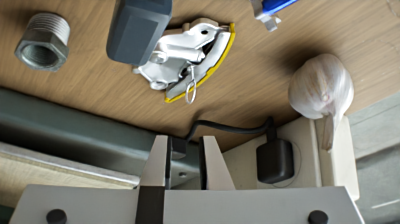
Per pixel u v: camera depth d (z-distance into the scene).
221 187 0.135
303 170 0.325
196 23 0.229
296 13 0.225
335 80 0.240
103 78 0.304
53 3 0.216
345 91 0.247
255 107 0.349
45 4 0.216
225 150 0.458
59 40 0.220
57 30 0.221
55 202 0.096
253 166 0.402
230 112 0.360
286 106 0.346
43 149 0.361
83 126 0.347
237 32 0.246
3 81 0.306
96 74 0.298
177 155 0.384
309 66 0.249
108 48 0.182
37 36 0.210
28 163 0.294
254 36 0.249
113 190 0.102
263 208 0.098
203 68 0.273
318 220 0.091
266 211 0.097
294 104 0.268
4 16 0.224
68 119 0.340
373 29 0.233
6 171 0.320
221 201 0.100
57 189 0.101
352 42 0.249
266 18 0.199
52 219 0.087
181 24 0.239
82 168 0.320
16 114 0.308
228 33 0.234
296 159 0.337
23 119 0.311
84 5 0.220
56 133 0.329
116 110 0.359
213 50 0.251
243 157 0.422
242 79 0.303
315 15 0.225
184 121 0.380
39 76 0.299
